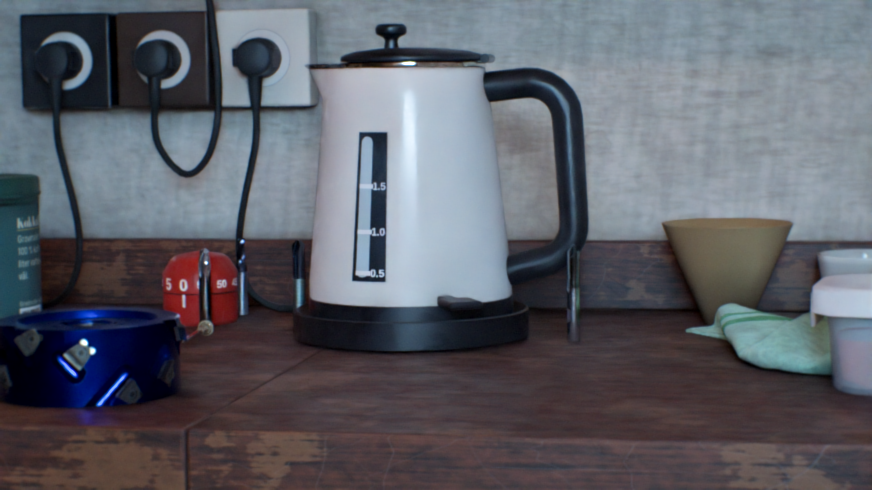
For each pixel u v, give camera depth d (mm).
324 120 1401
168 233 1659
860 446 990
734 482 1004
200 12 1604
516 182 1598
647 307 1570
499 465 1026
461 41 1596
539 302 1586
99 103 1628
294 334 1417
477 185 1372
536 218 1598
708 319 1464
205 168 1647
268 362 1304
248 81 1576
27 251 1352
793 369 1221
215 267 1506
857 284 1185
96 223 1670
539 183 1595
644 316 1534
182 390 1188
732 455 1002
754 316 1376
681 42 1562
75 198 1612
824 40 1541
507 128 1595
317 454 1044
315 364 1292
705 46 1559
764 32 1549
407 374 1243
